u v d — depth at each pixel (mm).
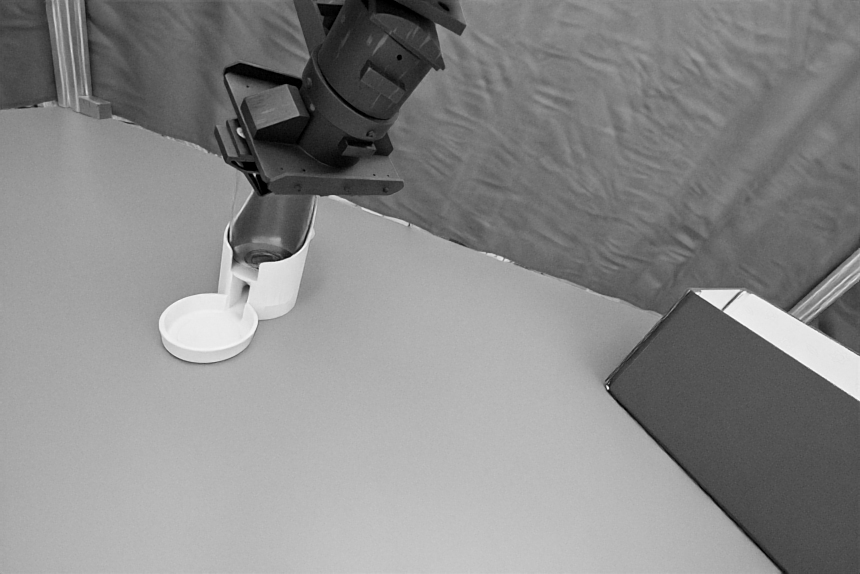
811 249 732
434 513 255
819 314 781
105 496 195
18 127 464
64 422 216
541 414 386
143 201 433
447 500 267
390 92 193
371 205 680
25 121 482
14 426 206
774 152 632
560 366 480
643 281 782
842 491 298
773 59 559
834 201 682
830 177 661
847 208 686
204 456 230
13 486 185
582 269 761
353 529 227
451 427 325
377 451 278
